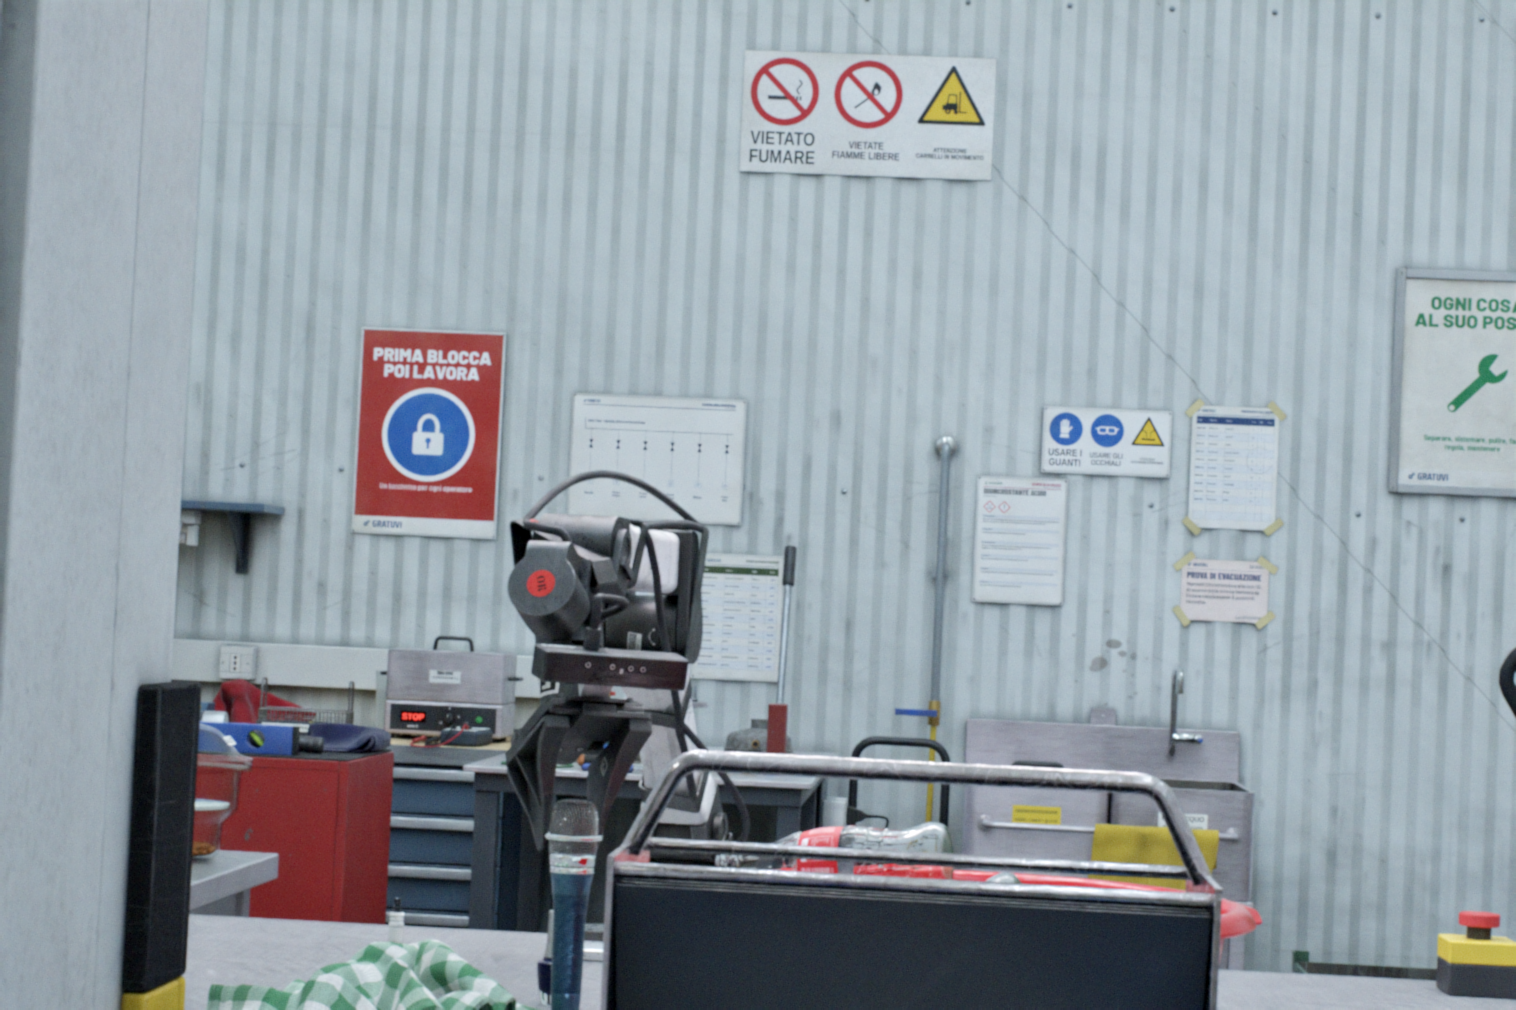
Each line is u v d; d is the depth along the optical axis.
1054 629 7.202
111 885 1.316
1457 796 7.128
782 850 1.324
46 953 1.224
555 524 2.498
